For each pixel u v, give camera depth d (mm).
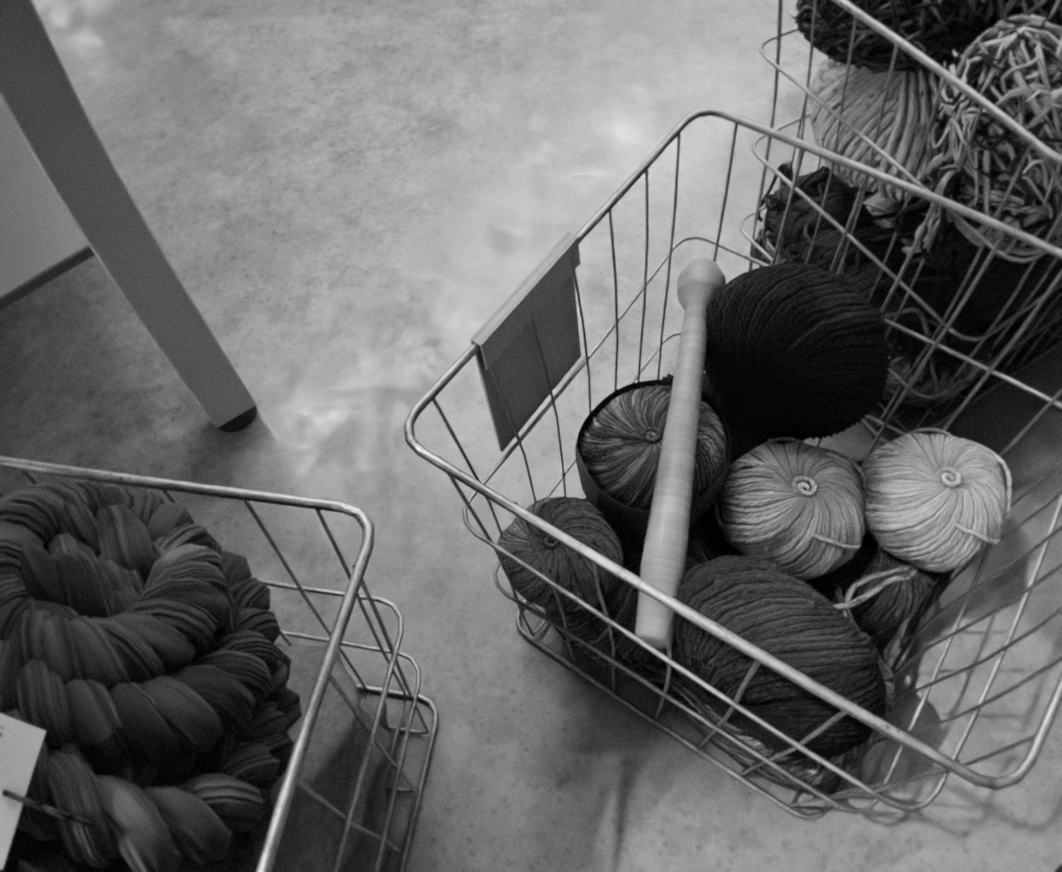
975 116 499
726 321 582
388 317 879
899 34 547
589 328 859
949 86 529
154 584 345
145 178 1015
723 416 596
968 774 324
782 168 789
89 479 421
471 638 693
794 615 445
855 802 612
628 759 638
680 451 540
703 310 607
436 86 1078
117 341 880
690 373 575
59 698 285
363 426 809
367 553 390
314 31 1160
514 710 661
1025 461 754
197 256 939
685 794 622
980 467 566
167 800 299
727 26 1119
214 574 359
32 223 646
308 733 348
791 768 544
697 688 507
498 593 712
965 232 566
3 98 468
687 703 657
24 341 888
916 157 609
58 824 267
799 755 505
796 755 502
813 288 541
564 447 786
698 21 1128
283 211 970
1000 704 642
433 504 760
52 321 901
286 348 864
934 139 547
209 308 898
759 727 491
